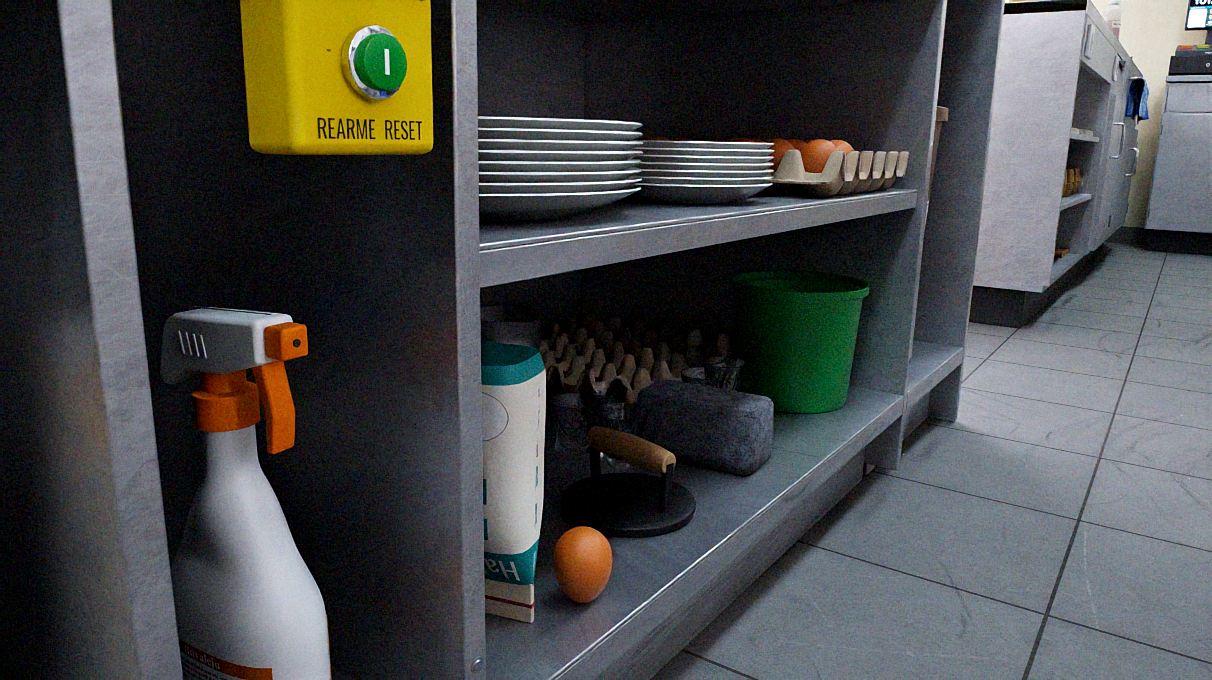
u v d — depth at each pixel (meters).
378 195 0.462
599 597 0.667
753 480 0.906
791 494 0.895
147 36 0.575
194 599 0.442
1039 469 1.346
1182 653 0.853
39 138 0.294
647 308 1.465
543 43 1.356
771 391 1.136
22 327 0.332
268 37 0.308
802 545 1.077
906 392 1.234
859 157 0.953
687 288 1.411
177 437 0.648
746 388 1.169
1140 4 4.475
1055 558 1.052
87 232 0.286
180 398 0.634
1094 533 1.122
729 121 1.314
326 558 0.555
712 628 0.888
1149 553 1.067
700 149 0.741
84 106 0.280
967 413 1.626
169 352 0.436
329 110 0.319
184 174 0.577
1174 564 1.039
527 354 0.595
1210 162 4.132
